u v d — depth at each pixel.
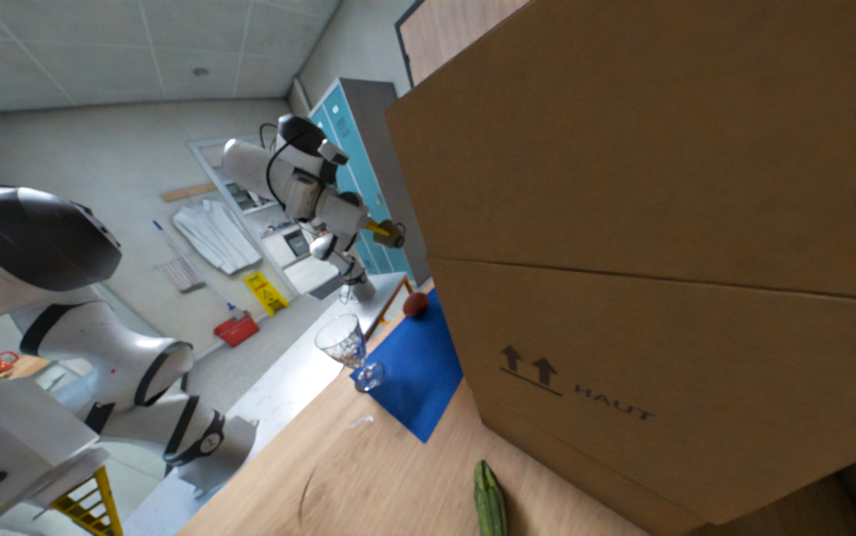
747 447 0.076
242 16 1.325
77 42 1.040
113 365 0.341
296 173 0.353
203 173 2.048
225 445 0.473
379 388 0.369
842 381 0.051
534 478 0.212
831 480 0.144
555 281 0.095
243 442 0.509
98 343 0.343
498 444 0.248
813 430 0.060
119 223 1.663
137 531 0.406
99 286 1.564
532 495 0.201
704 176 0.051
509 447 0.242
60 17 0.903
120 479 0.765
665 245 0.064
